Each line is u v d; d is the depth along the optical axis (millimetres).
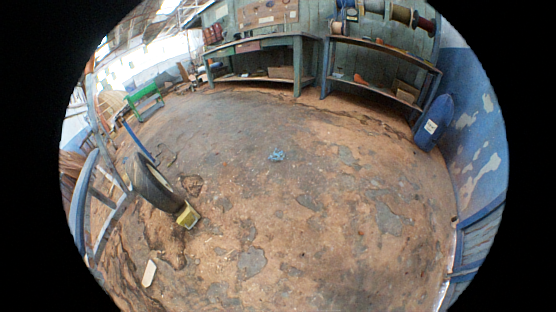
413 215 499
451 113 444
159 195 369
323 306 287
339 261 424
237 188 685
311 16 937
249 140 949
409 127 1101
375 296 268
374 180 684
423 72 744
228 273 395
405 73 942
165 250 412
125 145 1172
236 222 561
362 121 1127
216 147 917
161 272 320
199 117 1307
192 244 467
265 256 459
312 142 913
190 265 392
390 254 395
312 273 401
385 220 518
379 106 1410
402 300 194
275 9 957
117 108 1800
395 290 254
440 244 316
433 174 666
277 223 560
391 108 1420
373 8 372
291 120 1116
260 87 1845
